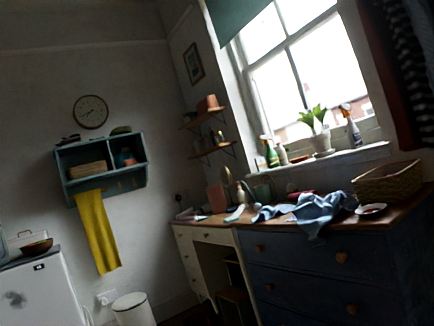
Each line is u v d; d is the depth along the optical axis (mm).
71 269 1912
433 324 825
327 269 996
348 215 953
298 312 1187
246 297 1701
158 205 2317
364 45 1119
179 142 2501
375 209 875
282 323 1305
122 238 2132
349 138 1305
